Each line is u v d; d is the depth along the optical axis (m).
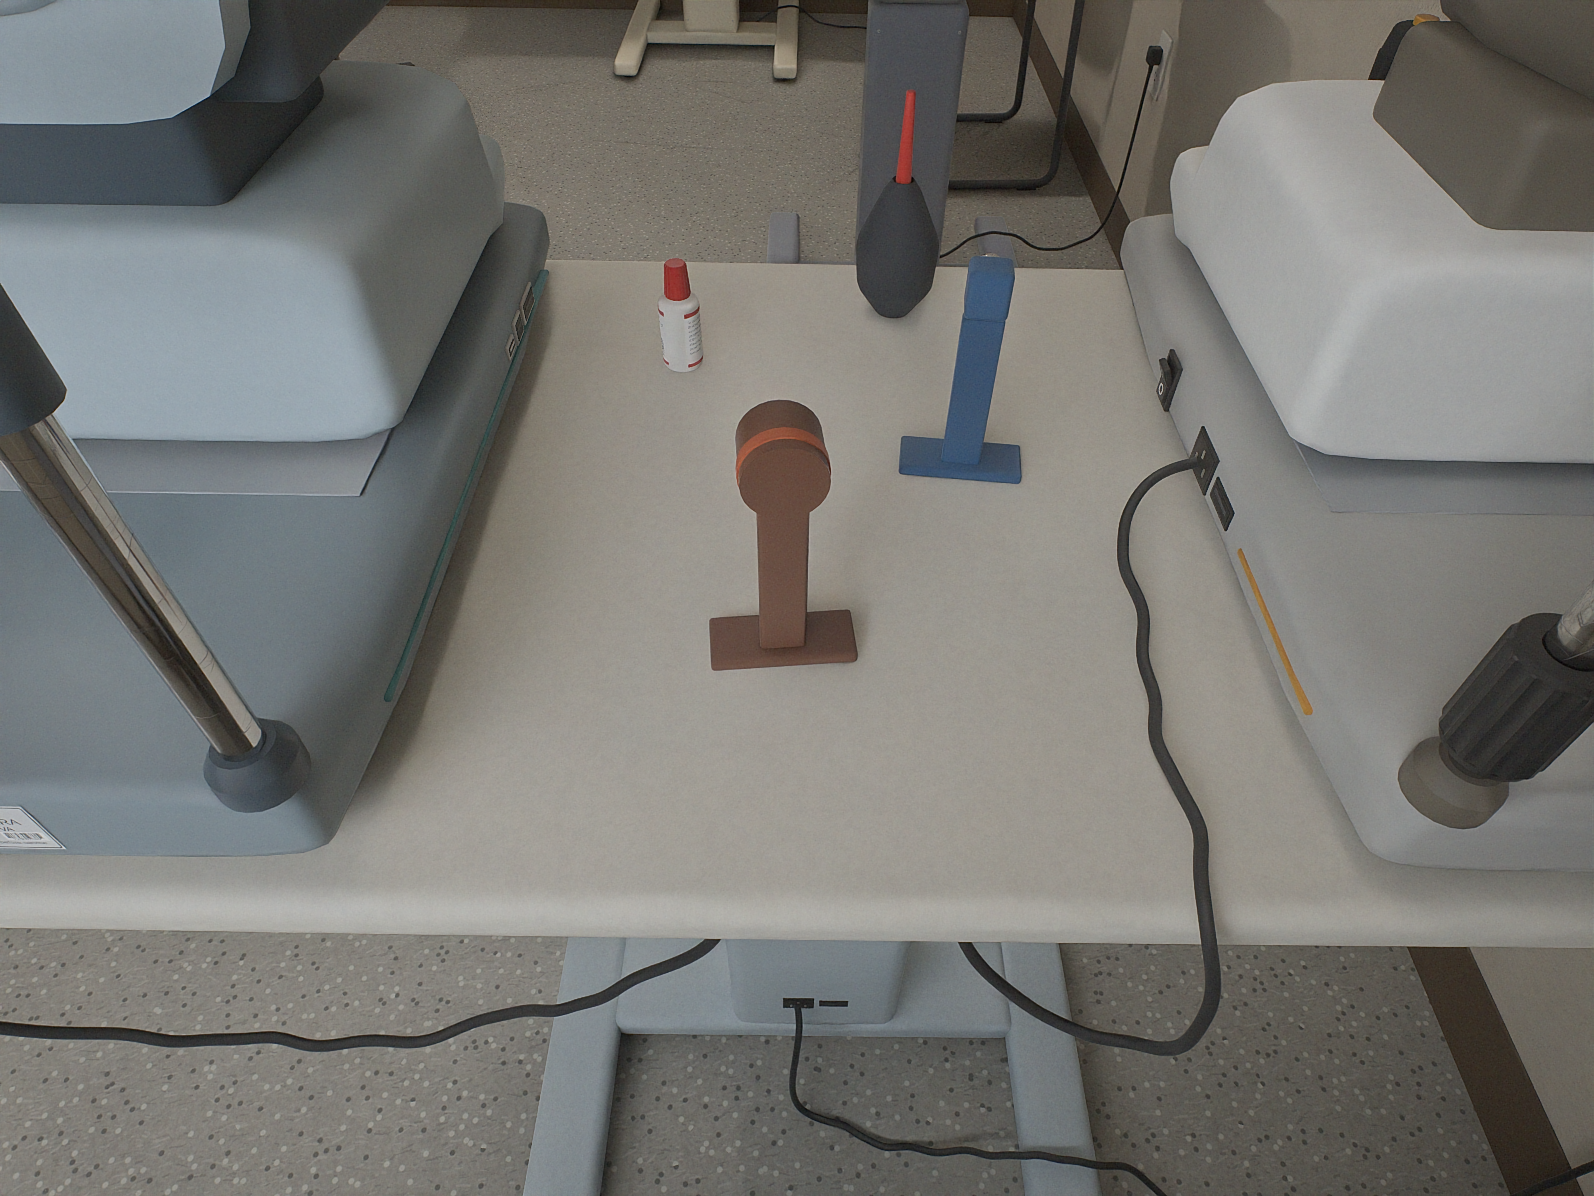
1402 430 0.460
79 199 0.408
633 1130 0.999
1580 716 0.297
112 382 0.444
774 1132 1.000
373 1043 0.510
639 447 0.578
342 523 0.449
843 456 0.575
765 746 0.435
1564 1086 0.909
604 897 0.386
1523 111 0.394
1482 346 0.426
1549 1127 0.921
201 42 0.359
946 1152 0.974
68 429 0.464
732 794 0.418
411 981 1.099
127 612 0.278
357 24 0.448
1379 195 0.441
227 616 0.408
